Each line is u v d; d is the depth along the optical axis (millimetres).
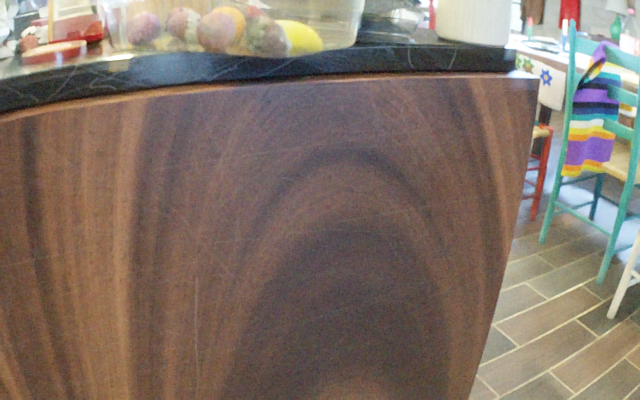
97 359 439
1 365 390
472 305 656
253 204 450
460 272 615
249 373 529
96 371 443
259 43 337
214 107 399
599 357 1324
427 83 480
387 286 566
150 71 384
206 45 361
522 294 1671
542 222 2209
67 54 388
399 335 611
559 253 1940
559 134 3681
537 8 4757
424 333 633
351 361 592
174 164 402
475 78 504
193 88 395
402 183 515
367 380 622
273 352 531
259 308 499
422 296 600
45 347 408
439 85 487
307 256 499
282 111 426
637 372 1224
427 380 684
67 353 421
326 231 497
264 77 432
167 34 528
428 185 532
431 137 508
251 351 517
